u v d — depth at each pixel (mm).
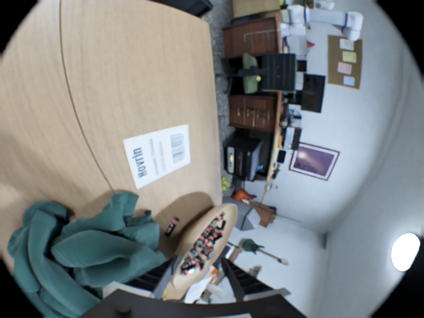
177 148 215
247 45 1178
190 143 241
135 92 134
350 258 967
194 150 255
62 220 81
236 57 1330
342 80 1086
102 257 73
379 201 859
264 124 1572
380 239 575
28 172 53
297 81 1567
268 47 1058
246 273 74
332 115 1427
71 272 55
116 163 138
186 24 148
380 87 695
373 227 800
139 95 140
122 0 67
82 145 100
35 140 57
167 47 143
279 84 1015
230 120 1889
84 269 61
